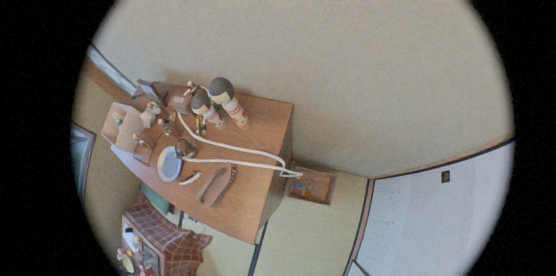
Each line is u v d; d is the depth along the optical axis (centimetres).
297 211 122.9
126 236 66.5
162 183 35.7
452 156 42.5
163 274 60.6
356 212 121.0
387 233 79.4
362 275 76.3
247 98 45.7
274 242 112.6
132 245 59.8
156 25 20.9
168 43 27.6
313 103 42.6
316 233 115.5
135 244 61.9
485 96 13.7
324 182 131.2
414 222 59.3
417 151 50.5
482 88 13.1
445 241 32.4
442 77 18.2
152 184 35.3
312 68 29.8
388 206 92.1
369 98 33.0
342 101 37.7
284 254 108.4
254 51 28.6
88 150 51.5
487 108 15.2
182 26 22.4
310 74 31.7
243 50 28.8
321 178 132.5
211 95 25.2
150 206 113.4
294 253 108.8
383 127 43.0
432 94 23.1
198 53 31.2
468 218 25.8
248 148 40.1
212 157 39.1
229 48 28.7
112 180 80.4
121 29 18.4
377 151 63.5
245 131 41.8
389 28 15.9
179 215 116.6
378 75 25.6
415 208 63.4
